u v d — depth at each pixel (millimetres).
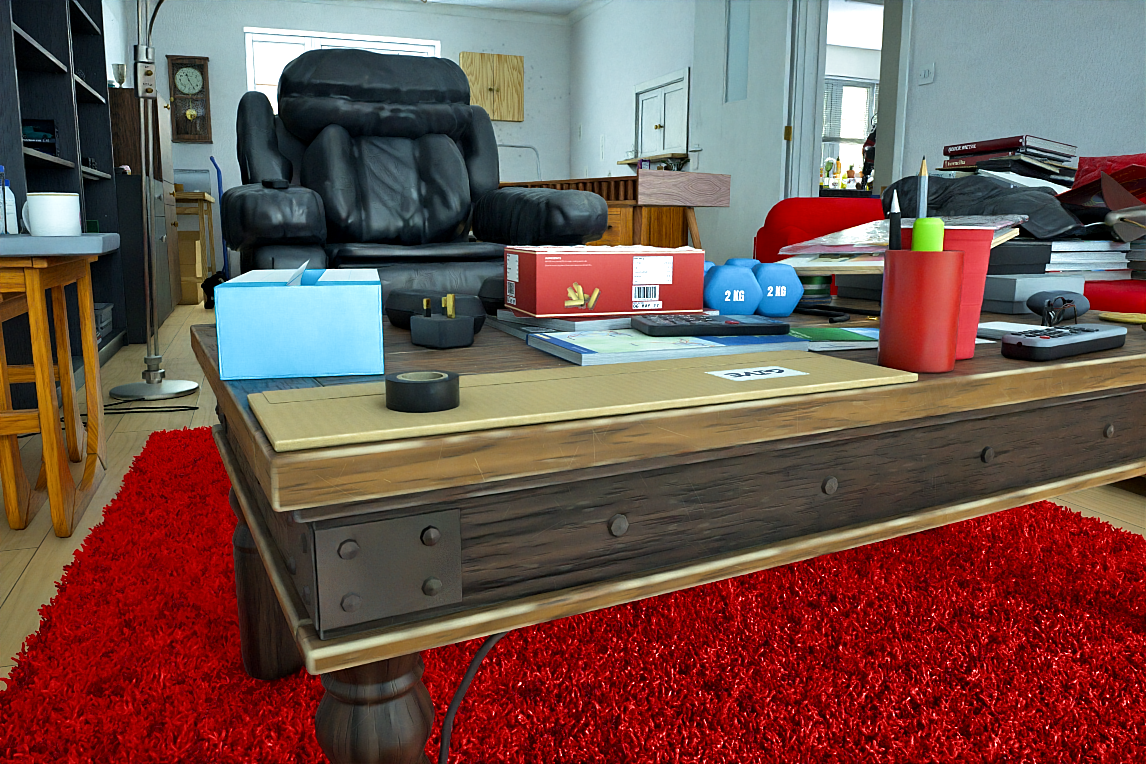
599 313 878
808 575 1265
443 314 813
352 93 2846
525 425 492
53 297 1816
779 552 617
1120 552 1349
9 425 1376
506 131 7523
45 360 1374
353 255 2331
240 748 826
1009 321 1057
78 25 3305
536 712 902
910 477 687
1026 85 3176
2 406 1421
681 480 574
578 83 7466
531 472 491
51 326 2900
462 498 488
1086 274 1943
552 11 7333
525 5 7132
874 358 752
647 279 890
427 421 473
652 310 898
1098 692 938
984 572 1274
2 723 863
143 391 2606
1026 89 3177
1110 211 2137
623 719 890
